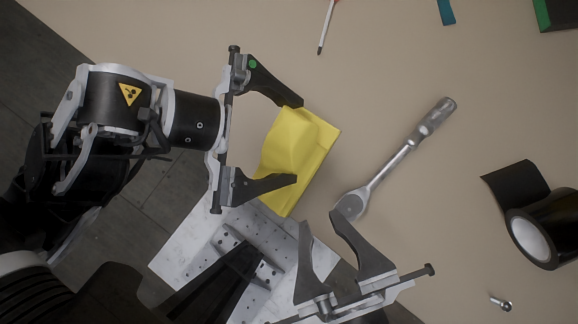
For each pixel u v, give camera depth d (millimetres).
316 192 569
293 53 602
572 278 537
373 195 565
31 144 342
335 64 597
